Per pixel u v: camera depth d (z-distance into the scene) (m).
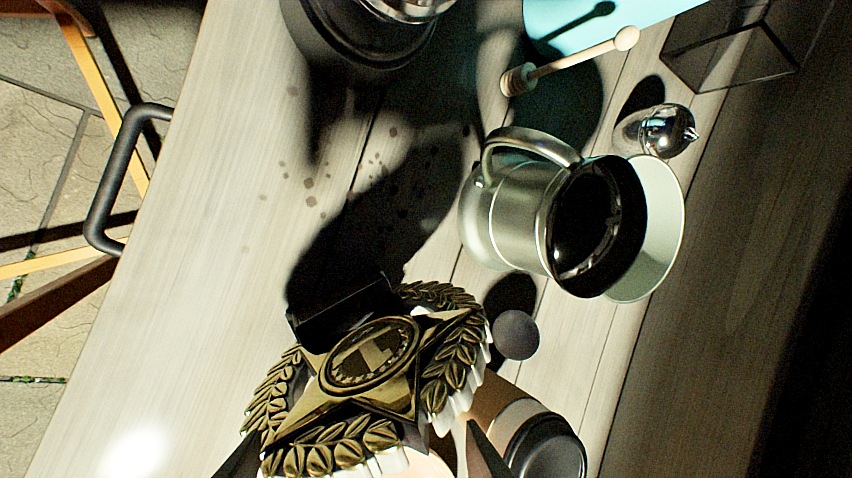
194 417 0.243
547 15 0.282
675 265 0.419
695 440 0.364
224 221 0.233
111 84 0.872
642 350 0.422
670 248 0.240
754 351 0.347
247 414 0.191
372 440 0.141
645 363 0.416
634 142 0.346
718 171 0.413
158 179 0.217
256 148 0.235
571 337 0.387
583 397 0.406
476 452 0.111
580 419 0.408
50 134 0.844
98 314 0.216
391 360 0.177
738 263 0.374
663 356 0.404
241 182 0.234
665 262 0.239
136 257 0.218
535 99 0.325
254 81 0.231
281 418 0.174
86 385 0.218
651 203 0.248
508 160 0.306
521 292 0.350
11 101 0.818
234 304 0.242
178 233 0.225
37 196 0.849
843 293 0.404
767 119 0.393
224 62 0.223
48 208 0.863
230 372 0.247
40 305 0.365
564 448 0.240
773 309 0.345
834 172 0.342
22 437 0.900
